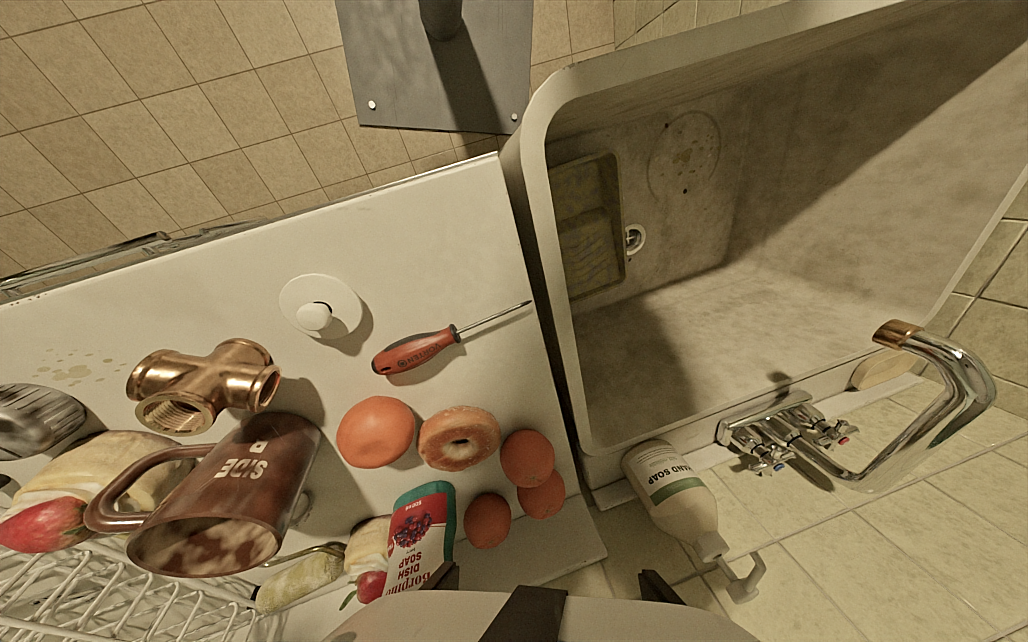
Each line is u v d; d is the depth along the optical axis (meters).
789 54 0.289
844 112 0.409
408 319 0.225
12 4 0.596
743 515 0.367
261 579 0.349
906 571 0.294
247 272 0.183
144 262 0.170
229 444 0.202
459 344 0.247
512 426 0.316
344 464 0.286
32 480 0.183
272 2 0.673
